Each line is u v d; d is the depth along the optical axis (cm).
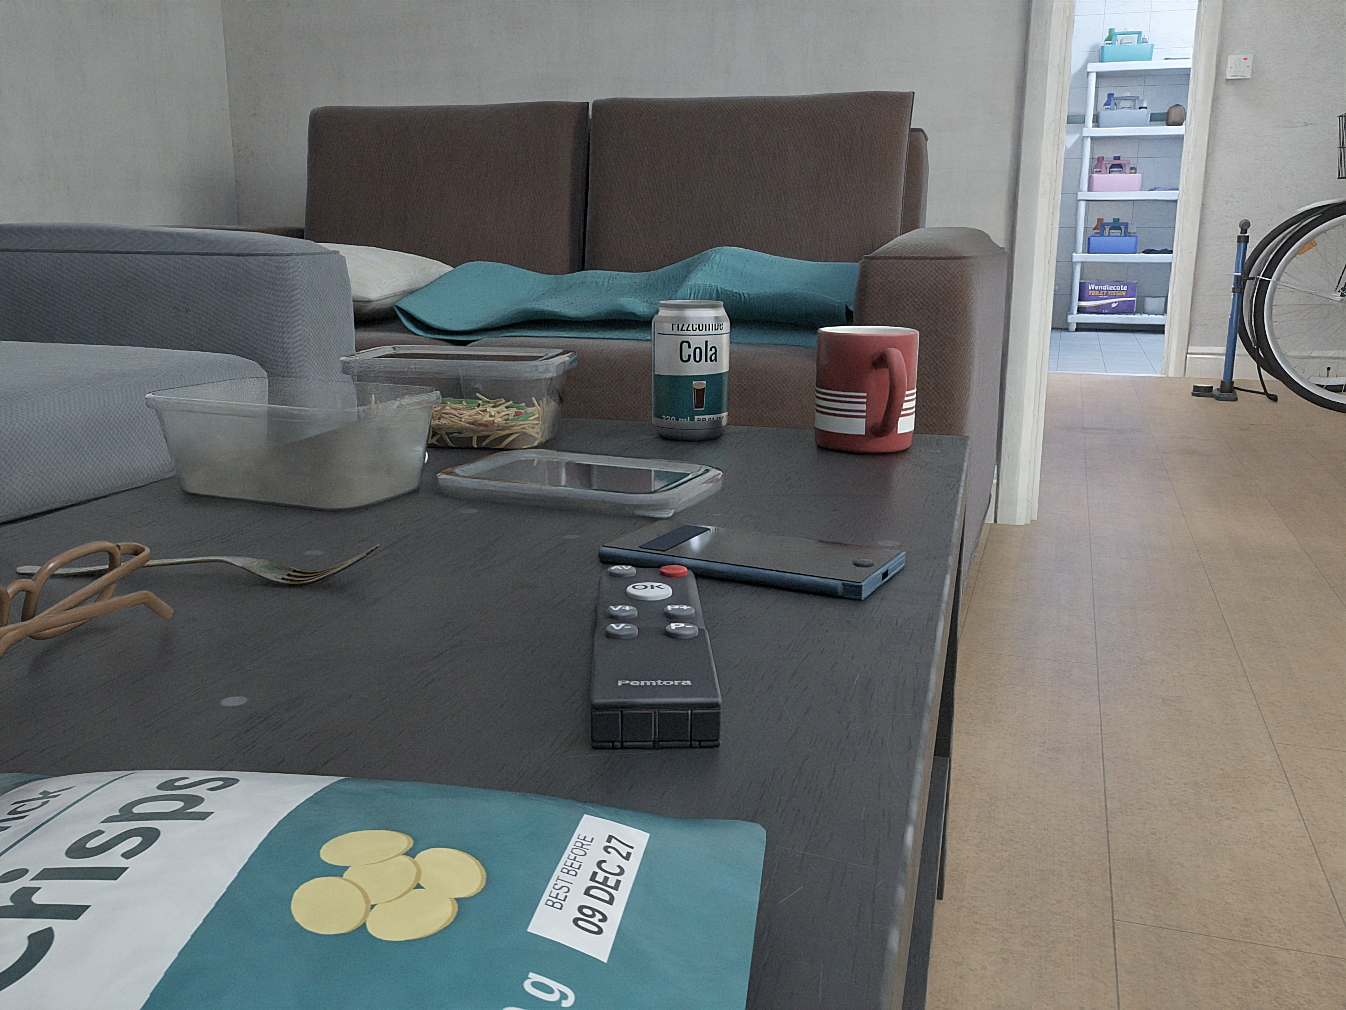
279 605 57.8
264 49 282.1
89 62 247.1
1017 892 112.0
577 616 56.3
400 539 70.0
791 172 214.4
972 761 139.3
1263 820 126.0
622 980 23.6
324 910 23.6
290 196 288.1
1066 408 413.0
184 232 172.7
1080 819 125.9
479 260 234.2
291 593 59.7
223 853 25.3
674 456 95.8
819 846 35.5
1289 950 103.5
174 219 273.2
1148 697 158.7
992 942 104.2
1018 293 241.0
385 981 21.8
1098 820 125.7
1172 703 156.7
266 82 283.7
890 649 52.1
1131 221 724.3
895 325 160.6
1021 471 248.2
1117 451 333.6
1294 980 99.4
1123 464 315.3
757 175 216.2
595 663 45.1
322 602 58.3
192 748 42.0
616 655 45.8
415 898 24.3
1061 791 132.1
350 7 273.4
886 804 38.1
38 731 43.4
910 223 224.7
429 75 271.0
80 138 246.2
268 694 46.8
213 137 283.6
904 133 213.2
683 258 221.6
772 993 28.7
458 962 22.6
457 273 204.6
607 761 41.0
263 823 26.5
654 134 222.0
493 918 24.1
